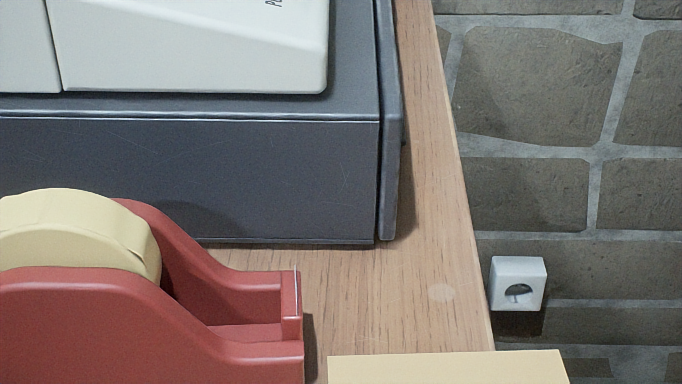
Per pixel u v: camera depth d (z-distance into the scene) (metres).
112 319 0.373
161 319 0.375
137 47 0.446
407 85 0.671
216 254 0.512
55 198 0.377
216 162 0.477
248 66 0.453
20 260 0.372
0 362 0.383
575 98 1.092
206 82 0.458
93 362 0.387
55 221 0.365
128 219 0.388
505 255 1.247
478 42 1.046
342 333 0.464
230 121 0.461
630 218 1.207
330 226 0.504
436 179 0.575
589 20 1.030
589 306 1.309
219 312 0.441
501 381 0.438
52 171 0.481
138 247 0.380
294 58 0.450
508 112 1.105
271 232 0.506
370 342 0.459
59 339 0.378
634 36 1.042
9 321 0.369
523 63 1.063
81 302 0.366
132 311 0.371
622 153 1.143
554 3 1.016
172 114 0.459
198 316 0.442
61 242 0.367
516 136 1.127
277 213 0.498
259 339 0.438
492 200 1.186
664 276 1.271
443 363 0.447
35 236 0.365
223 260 0.508
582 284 1.280
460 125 1.118
